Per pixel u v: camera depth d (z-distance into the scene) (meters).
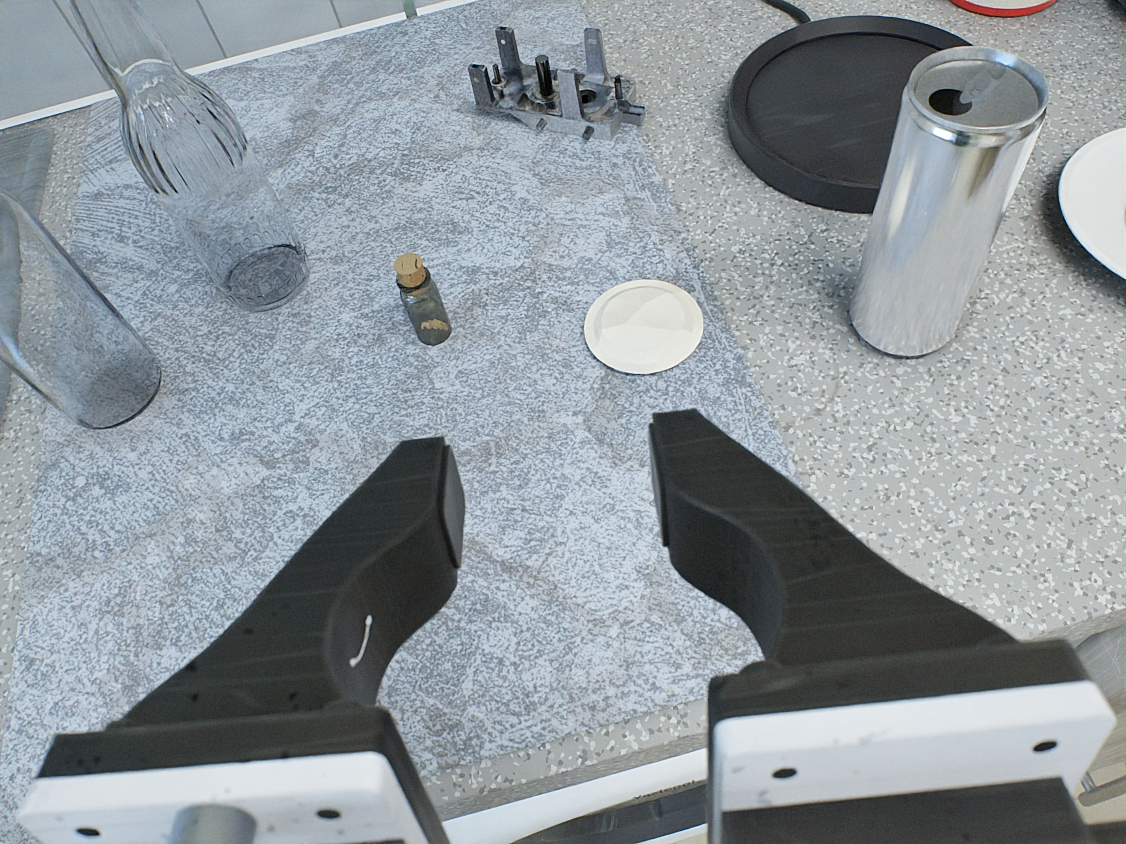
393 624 0.142
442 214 0.564
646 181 0.557
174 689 0.115
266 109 0.655
